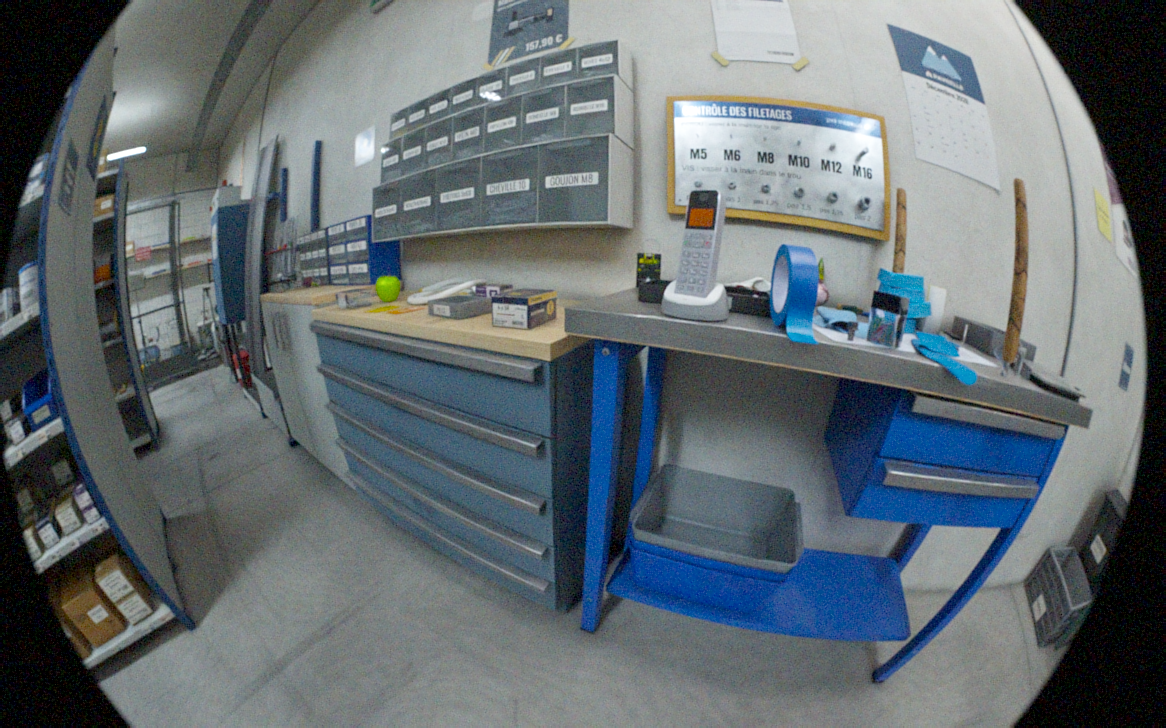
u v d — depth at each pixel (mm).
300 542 975
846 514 437
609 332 482
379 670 599
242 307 2061
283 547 924
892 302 319
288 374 1274
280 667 481
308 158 1469
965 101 278
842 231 590
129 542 299
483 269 1091
